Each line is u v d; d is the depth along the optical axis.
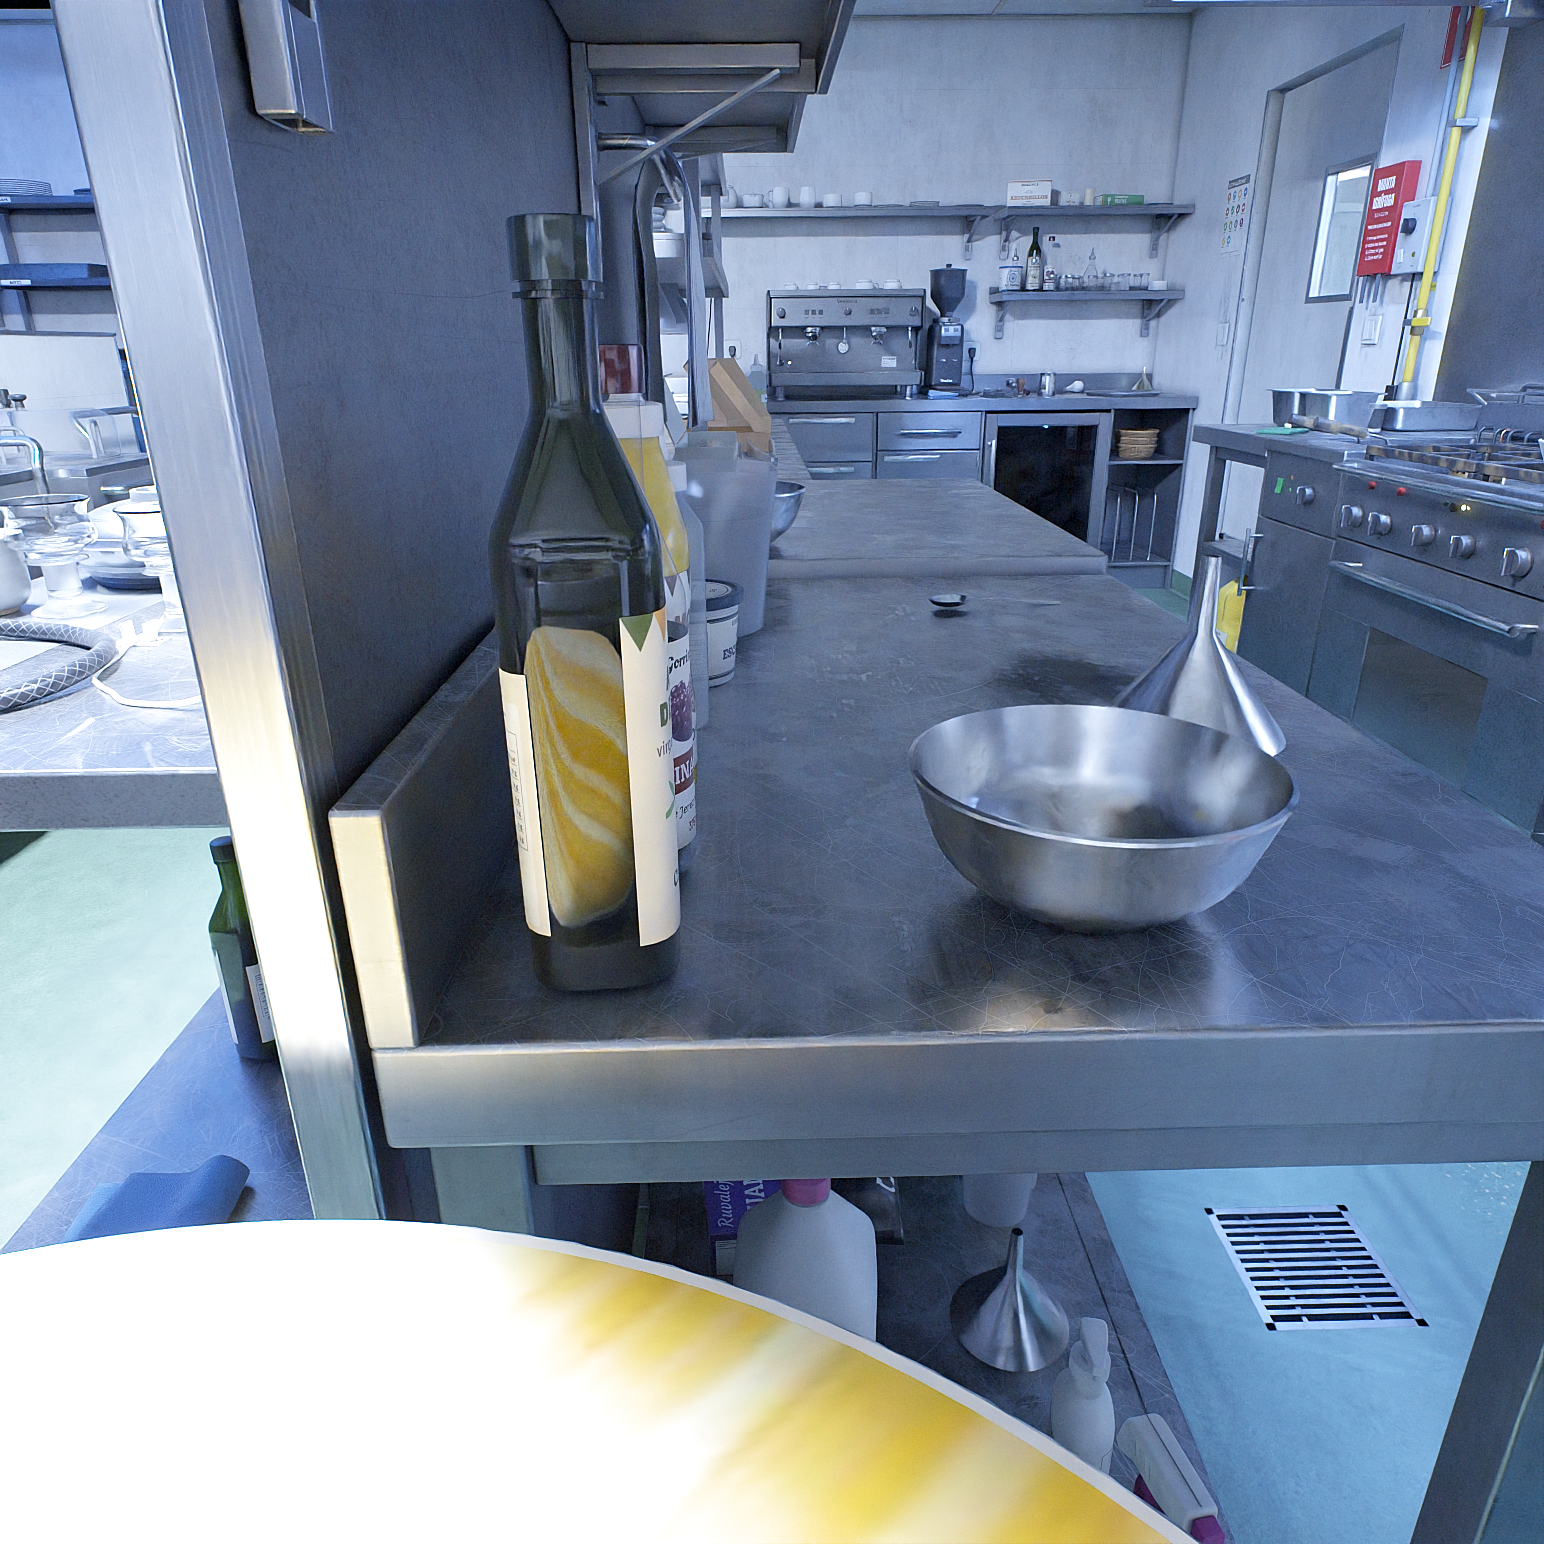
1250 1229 1.452
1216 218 4.652
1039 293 4.989
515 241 0.355
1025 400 4.846
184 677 0.808
